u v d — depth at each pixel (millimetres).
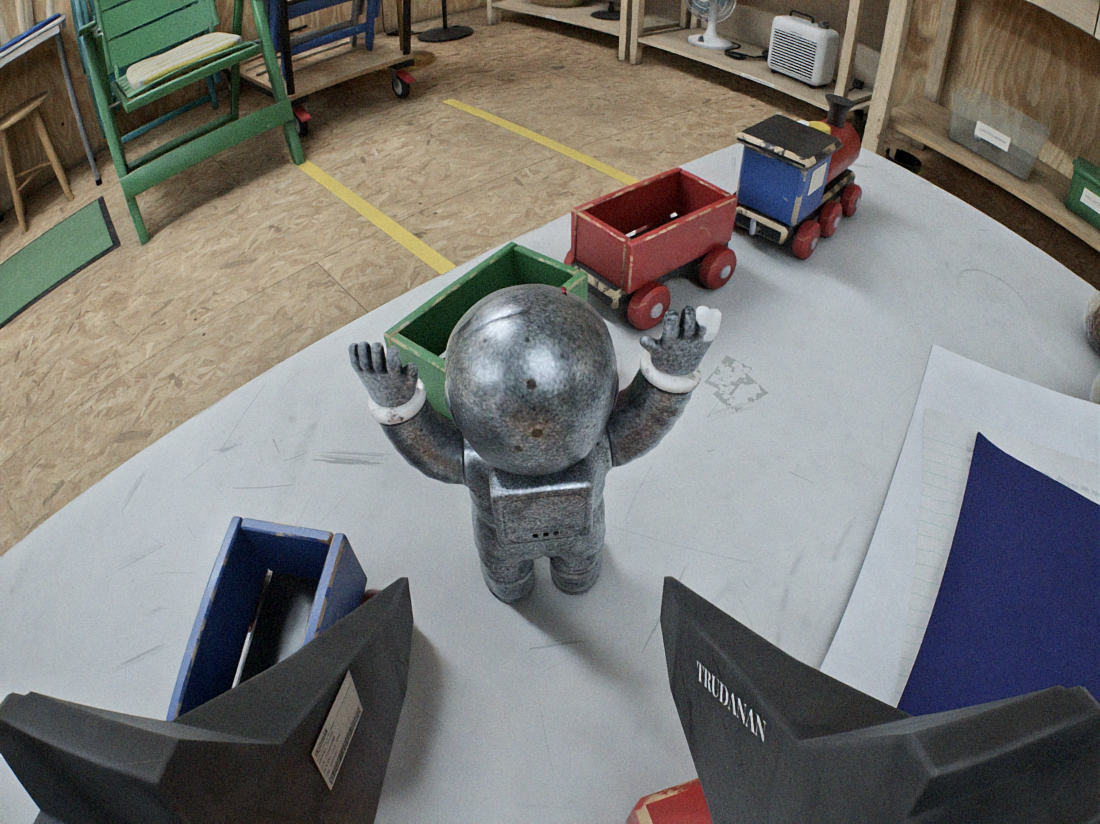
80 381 1115
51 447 990
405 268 1349
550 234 437
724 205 364
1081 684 215
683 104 2017
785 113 2032
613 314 382
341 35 1842
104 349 1183
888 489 301
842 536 283
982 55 1611
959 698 220
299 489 294
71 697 204
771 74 1989
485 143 1767
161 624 238
